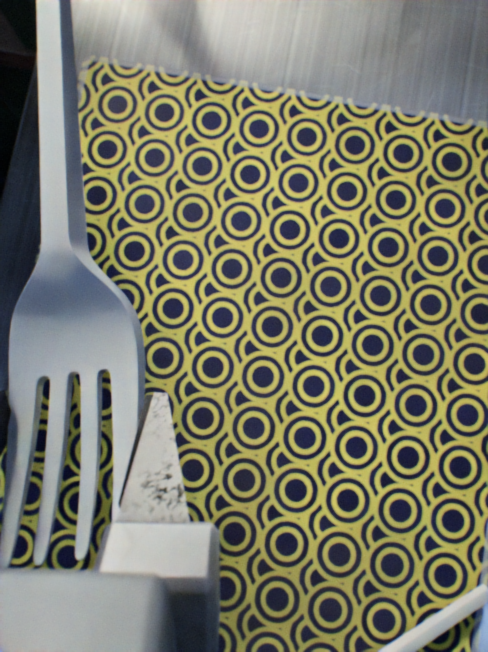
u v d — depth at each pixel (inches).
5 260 13.29
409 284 12.92
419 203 13.16
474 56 13.78
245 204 13.21
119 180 13.32
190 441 12.53
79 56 13.92
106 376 12.74
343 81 13.75
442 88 13.69
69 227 5.23
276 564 12.18
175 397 12.66
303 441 12.50
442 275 12.93
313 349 12.76
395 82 13.72
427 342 12.74
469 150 13.30
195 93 13.58
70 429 12.60
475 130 13.36
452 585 12.08
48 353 5.30
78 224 5.37
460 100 13.64
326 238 13.08
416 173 13.25
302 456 12.46
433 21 13.91
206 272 13.02
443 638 11.94
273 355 12.75
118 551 3.24
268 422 12.56
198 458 12.49
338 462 12.43
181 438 12.55
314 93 13.54
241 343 12.80
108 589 2.49
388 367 12.68
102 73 13.67
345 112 13.46
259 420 12.57
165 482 3.92
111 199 13.27
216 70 13.83
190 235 13.13
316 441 12.50
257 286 12.96
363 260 13.00
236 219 13.17
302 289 12.93
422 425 12.51
